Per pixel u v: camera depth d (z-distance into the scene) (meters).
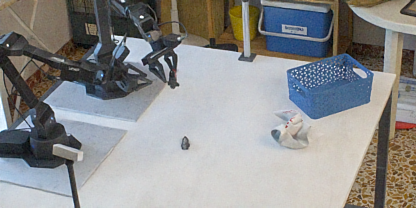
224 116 3.164
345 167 2.852
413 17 4.150
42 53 2.805
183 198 2.759
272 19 5.060
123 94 3.302
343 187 2.761
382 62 5.254
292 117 3.016
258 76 3.400
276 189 2.772
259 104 3.221
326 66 3.272
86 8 5.446
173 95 3.312
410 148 4.462
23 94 2.888
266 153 2.947
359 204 4.094
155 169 2.904
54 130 2.975
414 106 4.710
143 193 2.793
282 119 3.102
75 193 2.525
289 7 4.973
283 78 3.376
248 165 2.894
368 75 3.173
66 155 2.446
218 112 3.189
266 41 5.170
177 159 2.946
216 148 2.990
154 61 2.901
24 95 2.890
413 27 4.073
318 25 4.968
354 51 5.347
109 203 2.758
